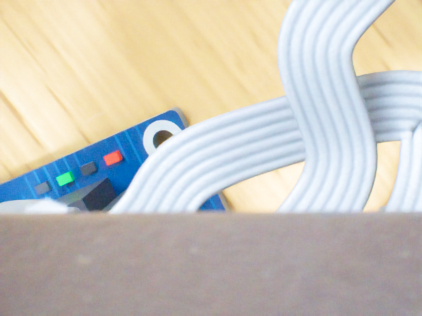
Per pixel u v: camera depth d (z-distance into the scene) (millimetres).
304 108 123
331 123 123
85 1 157
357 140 124
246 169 129
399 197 123
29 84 162
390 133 126
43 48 160
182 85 157
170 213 50
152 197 128
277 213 50
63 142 163
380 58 149
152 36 156
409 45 148
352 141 124
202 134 127
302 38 119
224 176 128
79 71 160
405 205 122
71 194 161
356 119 123
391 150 152
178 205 128
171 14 155
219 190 128
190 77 156
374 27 149
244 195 159
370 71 150
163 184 127
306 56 119
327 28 118
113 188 161
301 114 123
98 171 161
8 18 161
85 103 161
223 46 154
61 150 164
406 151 125
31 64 162
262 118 129
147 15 156
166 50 156
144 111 159
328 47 118
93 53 159
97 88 160
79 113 162
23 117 164
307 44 119
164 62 157
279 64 121
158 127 157
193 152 127
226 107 156
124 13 156
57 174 163
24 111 164
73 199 156
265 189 158
